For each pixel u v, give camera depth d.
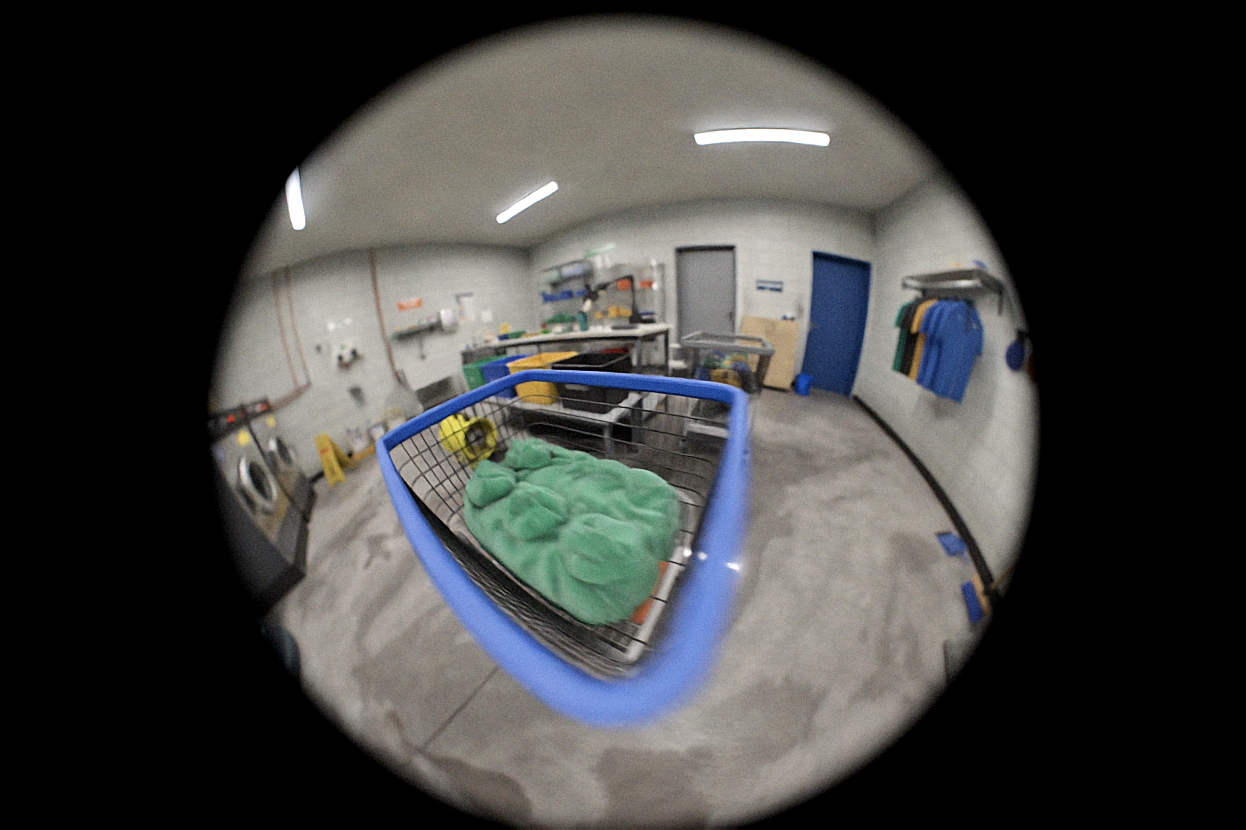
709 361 1.153
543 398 1.470
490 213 1.999
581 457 0.609
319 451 1.147
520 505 0.386
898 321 0.929
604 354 1.489
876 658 0.247
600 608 0.294
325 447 1.201
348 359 1.569
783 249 2.062
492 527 0.397
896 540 0.635
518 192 1.701
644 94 0.505
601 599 0.299
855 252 1.510
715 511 0.178
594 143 1.077
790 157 0.861
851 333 2.162
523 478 0.541
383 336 1.995
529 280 4.152
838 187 0.958
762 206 1.862
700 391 0.478
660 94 0.495
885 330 1.528
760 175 1.324
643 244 2.931
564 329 1.906
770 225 1.966
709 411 1.627
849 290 1.904
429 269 2.292
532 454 0.560
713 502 0.327
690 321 3.390
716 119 0.674
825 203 1.373
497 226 2.457
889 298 1.324
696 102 0.531
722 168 1.372
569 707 0.057
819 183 1.056
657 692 0.064
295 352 0.858
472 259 2.879
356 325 1.588
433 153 0.596
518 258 3.711
